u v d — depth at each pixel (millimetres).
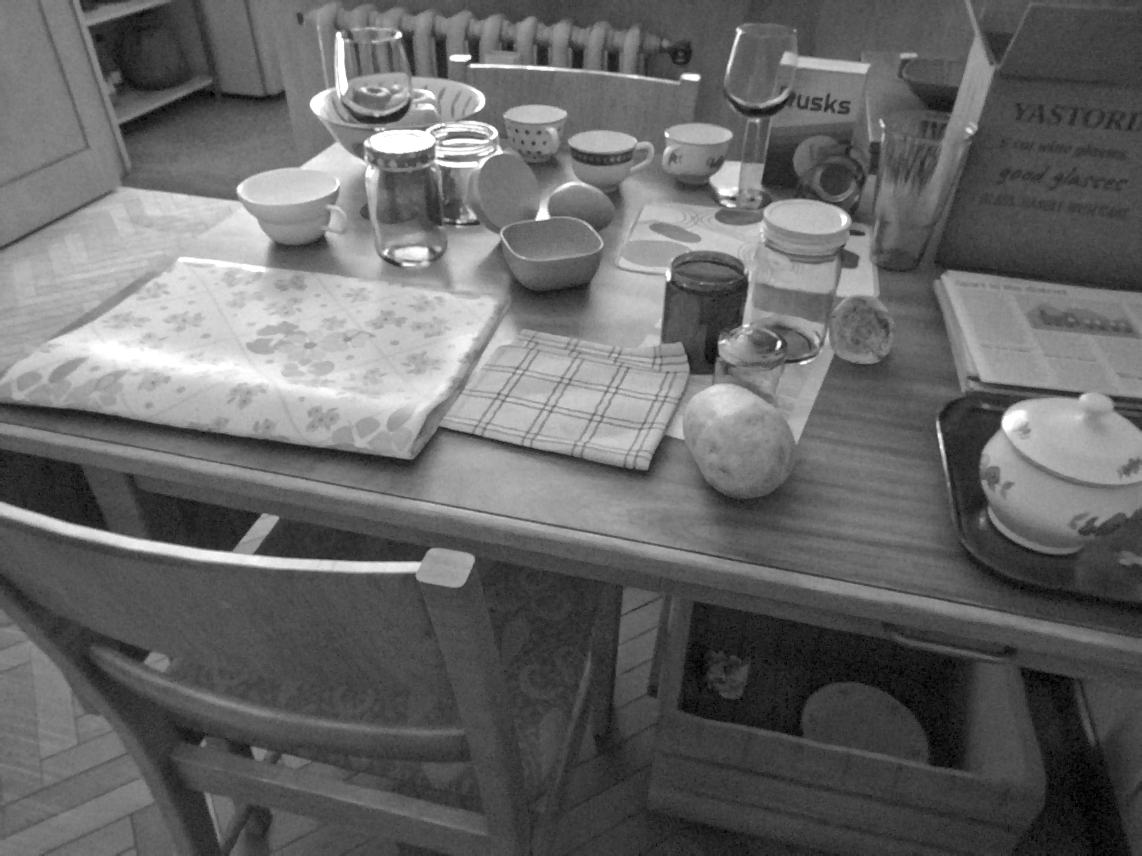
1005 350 741
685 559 561
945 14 1988
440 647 479
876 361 756
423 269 899
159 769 780
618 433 664
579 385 717
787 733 1269
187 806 834
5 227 2595
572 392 709
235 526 1133
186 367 710
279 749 777
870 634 640
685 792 1142
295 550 945
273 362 739
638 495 611
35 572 508
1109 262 876
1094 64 761
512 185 951
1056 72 780
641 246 950
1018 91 808
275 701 790
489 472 630
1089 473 511
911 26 2020
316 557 938
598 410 687
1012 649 586
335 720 611
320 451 648
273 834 1160
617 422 675
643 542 574
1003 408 689
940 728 1279
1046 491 528
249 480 623
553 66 2118
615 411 686
